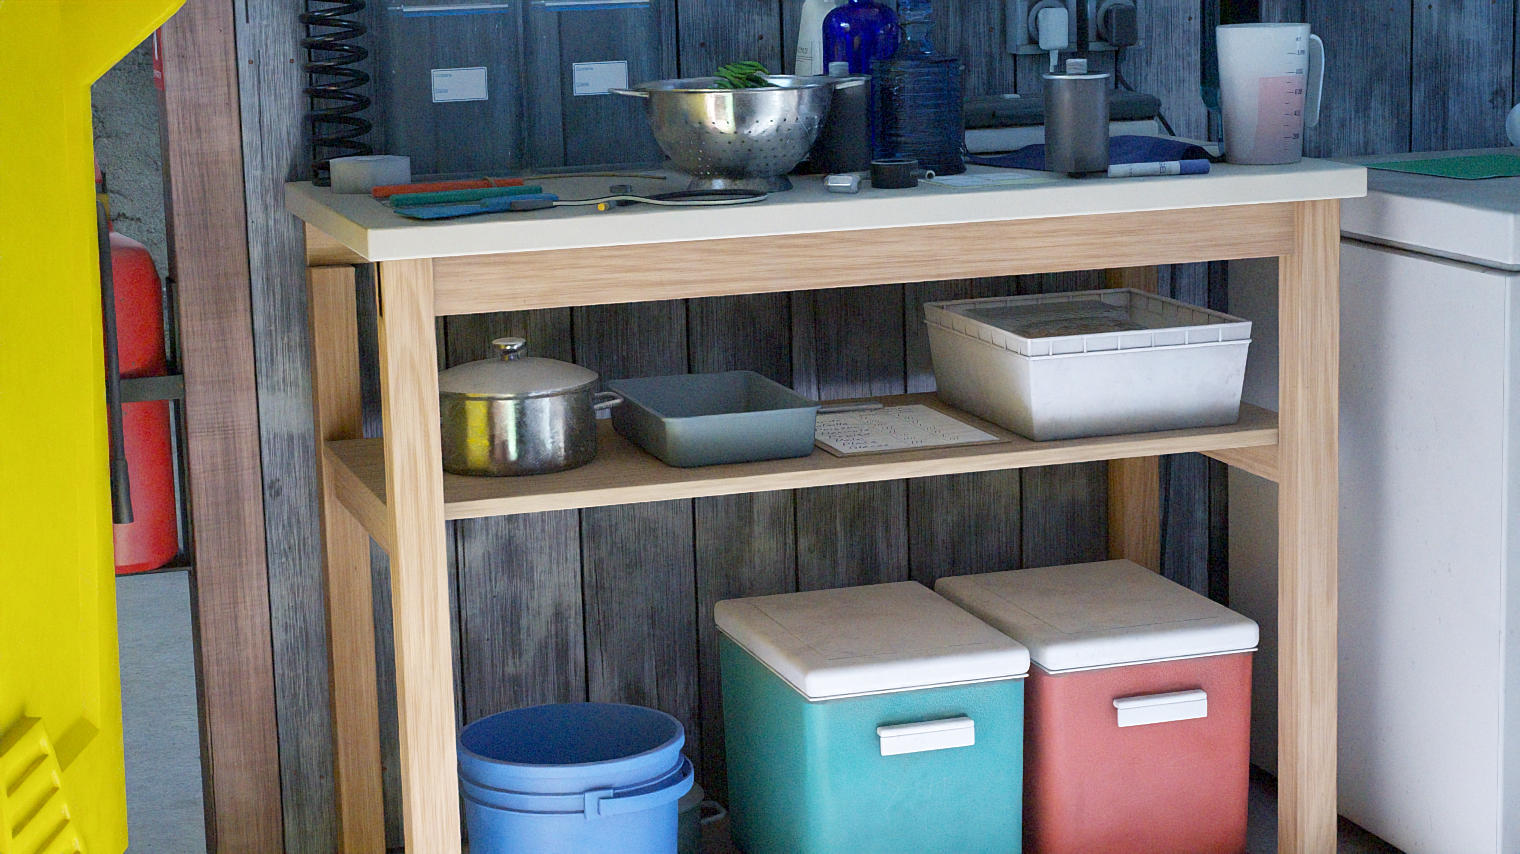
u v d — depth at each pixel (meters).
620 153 3.849
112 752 3.249
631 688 3.973
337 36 3.594
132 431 3.694
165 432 3.740
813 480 3.456
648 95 3.377
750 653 3.751
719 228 3.278
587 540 3.920
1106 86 3.450
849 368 3.994
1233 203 3.464
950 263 3.416
